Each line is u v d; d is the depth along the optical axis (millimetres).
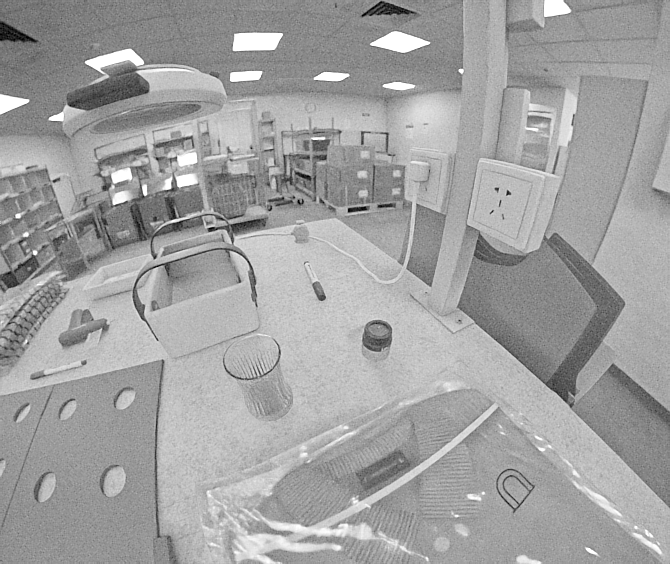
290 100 5417
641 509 89
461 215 301
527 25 144
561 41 1167
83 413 206
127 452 183
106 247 2951
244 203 3086
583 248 1158
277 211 3882
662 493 366
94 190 4323
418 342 350
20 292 323
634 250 820
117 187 3221
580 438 184
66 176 3451
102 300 440
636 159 672
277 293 461
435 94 4724
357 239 675
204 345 333
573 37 1022
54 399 209
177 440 215
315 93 5541
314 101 5662
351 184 3380
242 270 355
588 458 160
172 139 4453
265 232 738
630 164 714
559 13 820
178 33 1456
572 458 168
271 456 214
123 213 2830
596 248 1069
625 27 590
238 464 203
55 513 98
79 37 844
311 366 318
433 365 312
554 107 2529
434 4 1260
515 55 1842
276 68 3291
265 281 498
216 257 540
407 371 307
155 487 162
